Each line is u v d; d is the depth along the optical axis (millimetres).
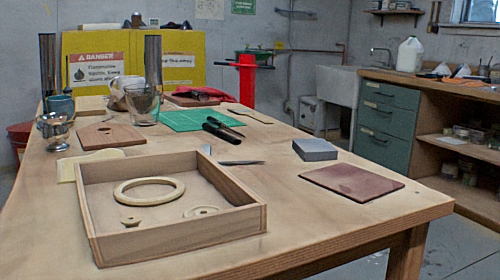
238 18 3069
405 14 3138
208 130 923
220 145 832
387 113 2460
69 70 2063
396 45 3262
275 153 804
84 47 2078
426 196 638
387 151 2574
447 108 2486
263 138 909
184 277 383
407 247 655
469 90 1978
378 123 2608
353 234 512
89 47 2098
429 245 1904
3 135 2268
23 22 2149
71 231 430
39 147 711
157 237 401
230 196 550
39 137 774
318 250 482
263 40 3255
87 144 732
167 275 382
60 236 413
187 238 423
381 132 2604
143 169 611
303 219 529
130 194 549
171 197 536
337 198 604
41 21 2201
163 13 2721
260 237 475
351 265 1690
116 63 2233
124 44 2225
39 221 437
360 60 3657
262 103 3439
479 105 2674
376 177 688
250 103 2106
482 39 2621
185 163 650
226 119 1057
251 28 3160
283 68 3451
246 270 424
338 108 3569
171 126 944
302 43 3484
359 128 2779
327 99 3138
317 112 3313
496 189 2463
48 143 742
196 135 894
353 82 2820
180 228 414
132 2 2558
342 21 3663
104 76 2213
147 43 1121
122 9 2532
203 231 432
